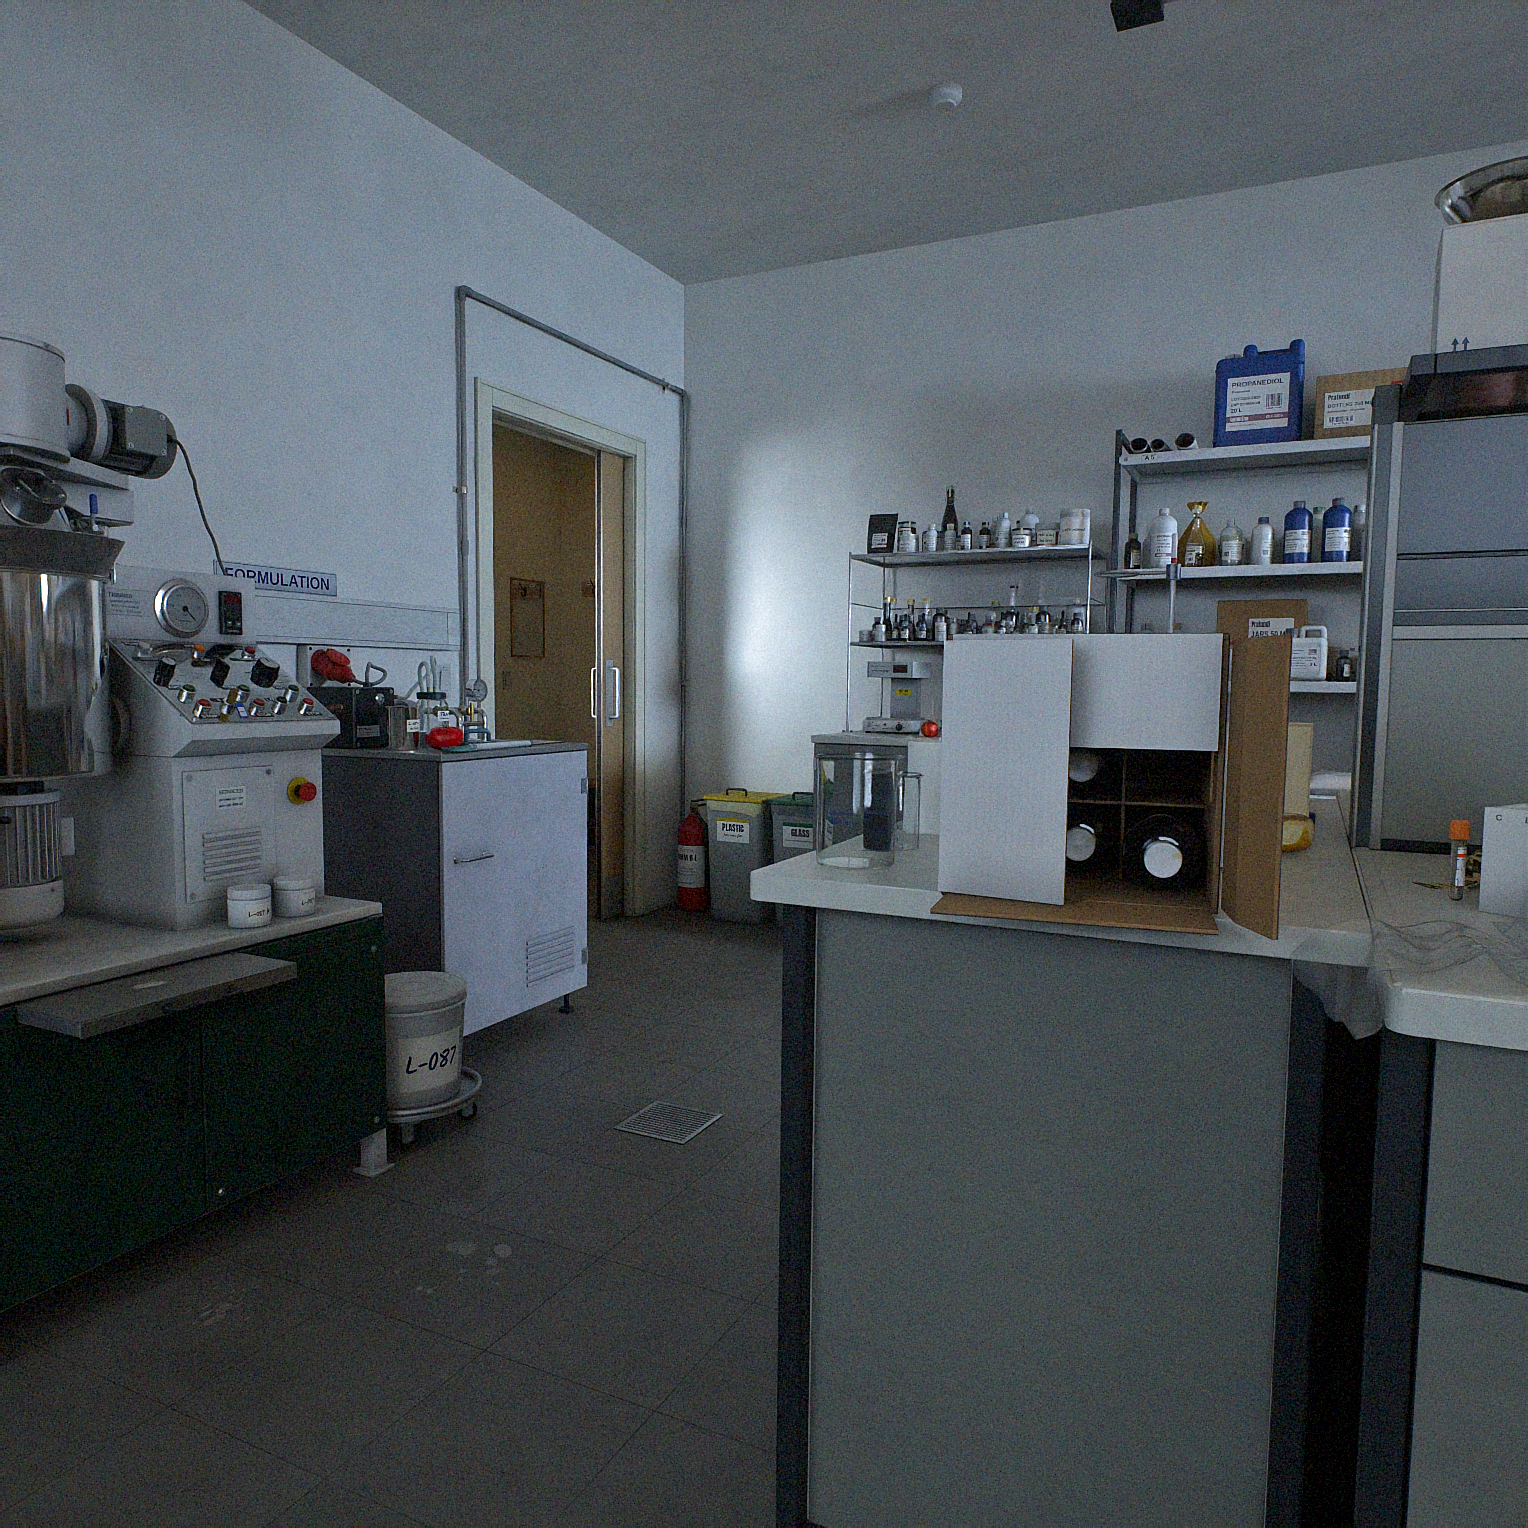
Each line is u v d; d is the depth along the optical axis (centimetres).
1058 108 365.0
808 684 517.2
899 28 321.4
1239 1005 103.7
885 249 485.2
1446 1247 77.8
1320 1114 98.8
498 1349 181.9
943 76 346.6
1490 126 373.7
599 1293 198.8
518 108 368.8
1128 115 369.0
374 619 360.2
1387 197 401.5
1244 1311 105.4
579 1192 237.9
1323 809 188.2
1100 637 101.3
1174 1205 107.6
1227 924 98.2
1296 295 416.6
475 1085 271.4
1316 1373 175.1
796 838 488.1
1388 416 141.0
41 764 191.3
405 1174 245.6
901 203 438.6
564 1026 351.8
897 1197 120.7
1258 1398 105.3
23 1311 191.3
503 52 335.9
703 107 366.9
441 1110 258.9
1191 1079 106.1
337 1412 165.9
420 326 378.7
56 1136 180.3
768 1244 216.8
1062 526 420.1
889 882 114.7
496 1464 155.2
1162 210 435.4
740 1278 204.3
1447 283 134.2
